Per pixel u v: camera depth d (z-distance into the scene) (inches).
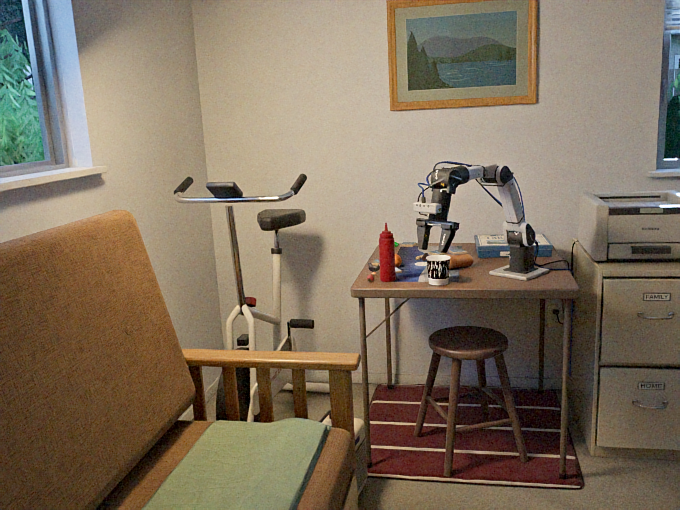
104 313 62.60
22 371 50.66
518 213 85.27
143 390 65.63
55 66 80.76
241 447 67.72
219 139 117.78
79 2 80.26
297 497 58.54
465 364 118.35
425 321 117.98
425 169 111.77
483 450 95.88
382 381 121.85
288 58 112.04
